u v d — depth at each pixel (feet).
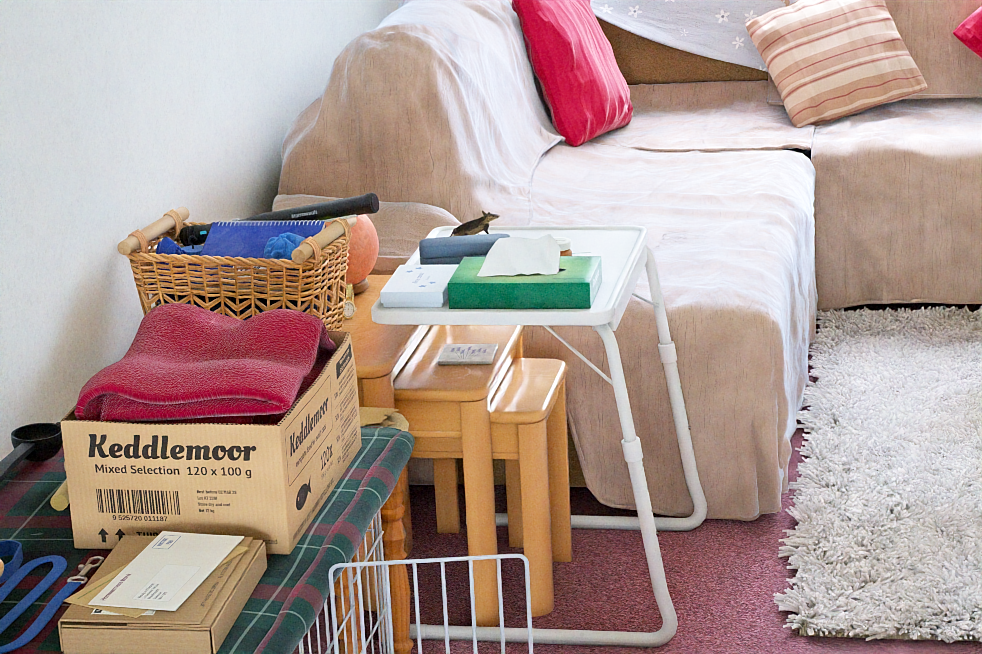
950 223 17.840
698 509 14.246
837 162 17.875
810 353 17.271
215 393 9.618
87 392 9.690
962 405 16.033
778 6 19.296
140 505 9.731
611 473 14.420
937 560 13.521
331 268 12.772
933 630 12.691
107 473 9.713
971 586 13.168
